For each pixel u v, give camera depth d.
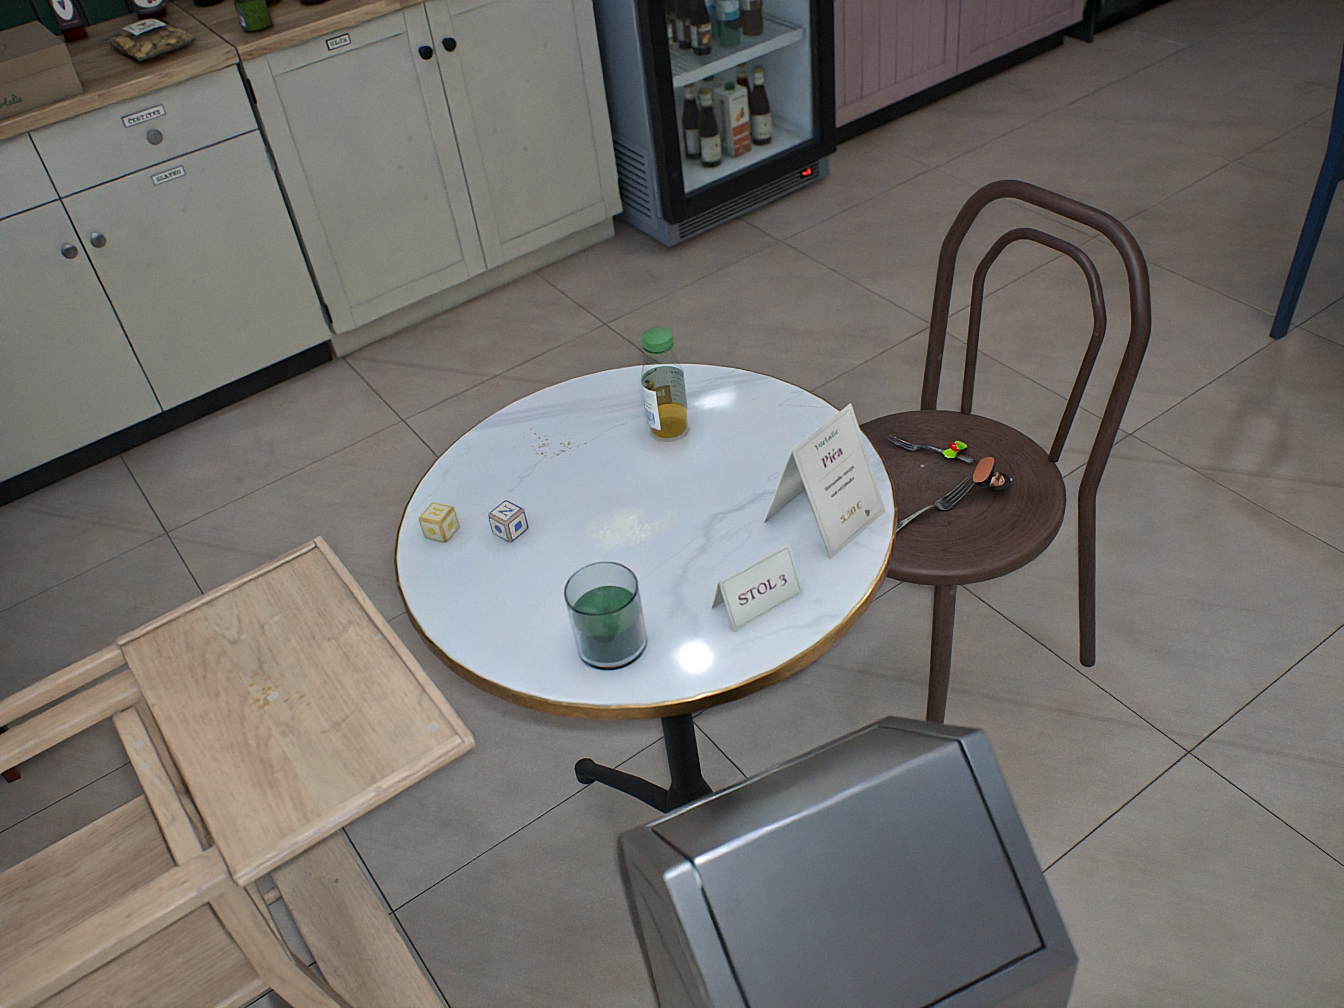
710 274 3.336
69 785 2.221
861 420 2.779
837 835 0.983
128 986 1.292
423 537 1.500
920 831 0.997
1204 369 2.790
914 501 1.892
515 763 2.152
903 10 3.632
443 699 1.271
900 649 2.255
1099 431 1.818
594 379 1.716
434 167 3.033
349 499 2.760
